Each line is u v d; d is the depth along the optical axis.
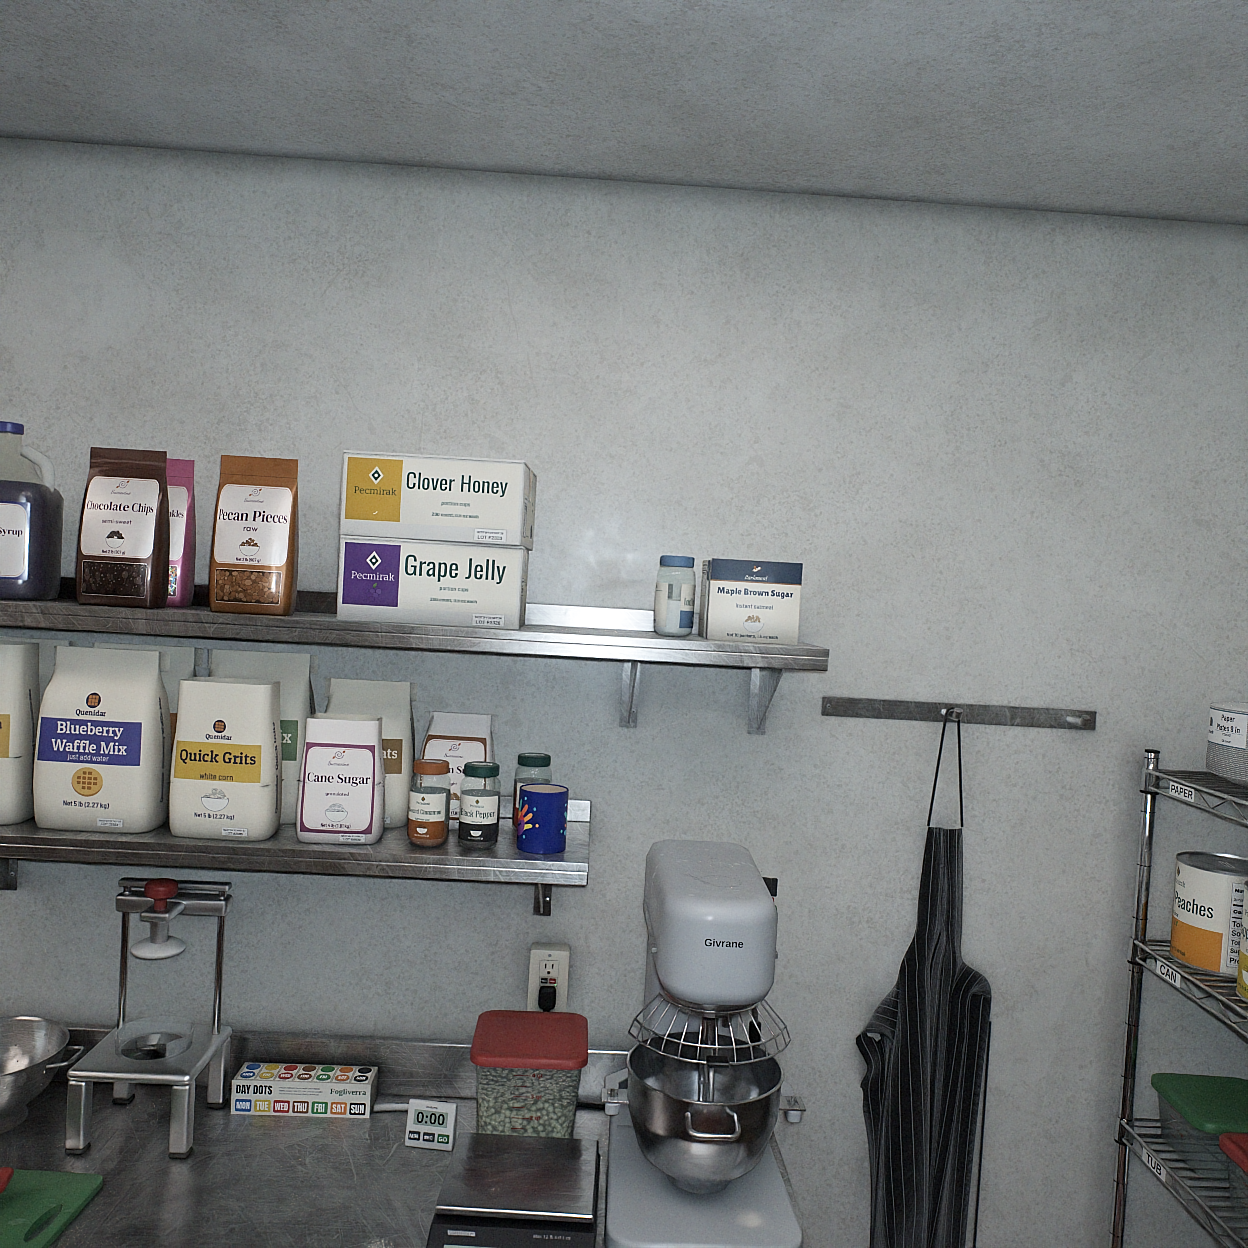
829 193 1.913
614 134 1.718
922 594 1.953
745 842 1.959
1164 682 1.973
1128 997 1.952
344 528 1.661
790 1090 1.658
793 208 1.922
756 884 1.588
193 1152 1.701
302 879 1.935
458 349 1.912
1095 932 1.985
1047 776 1.972
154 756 1.682
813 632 1.949
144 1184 1.606
